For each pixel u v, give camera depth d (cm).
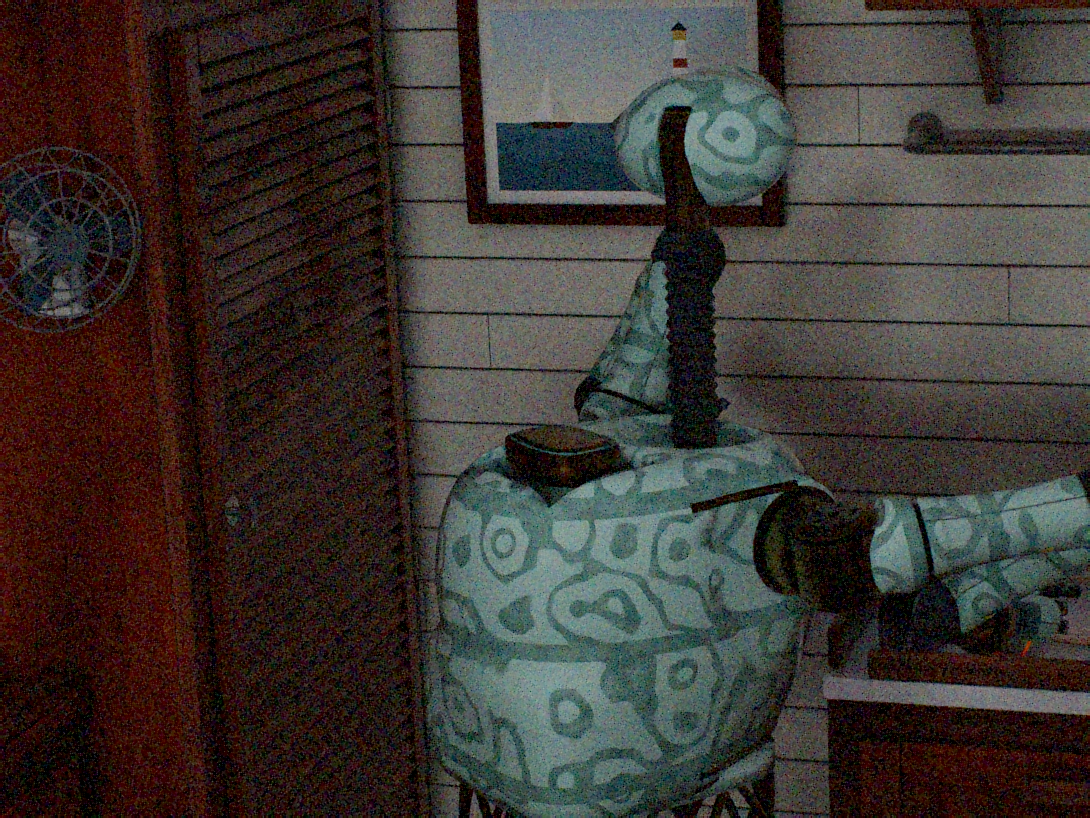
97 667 277.3
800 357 312.8
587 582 220.5
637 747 224.3
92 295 256.3
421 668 338.0
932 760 268.7
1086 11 293.2
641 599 221.4
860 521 221.5
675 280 232.4
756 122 227.2
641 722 223.8
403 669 328.1
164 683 275.3
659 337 255.2
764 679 231.2
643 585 221.3
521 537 221.7
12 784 267.0
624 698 222.6
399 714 327.1
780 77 303.8
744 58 304.9
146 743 277.8
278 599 291.2
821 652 321.2
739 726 231.2
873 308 308.8
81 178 263.8
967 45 298.0
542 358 322.6
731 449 230.1
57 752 275.9
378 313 317.4
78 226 253.5
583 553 220.4
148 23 259.0
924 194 303.7
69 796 274.4
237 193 276.0
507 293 321.9
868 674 268.5
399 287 326.0
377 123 312.7
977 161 300.9
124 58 259.1
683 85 231.2
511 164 316.5
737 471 227.1
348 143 305.6
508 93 314.5
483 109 315.9
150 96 259.9
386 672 321.5
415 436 330.3
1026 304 303.3
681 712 225.4
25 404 272.0
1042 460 307.2
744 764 233.4
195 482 272.4
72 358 269.1
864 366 310.8
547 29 311.1
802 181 307.6
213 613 276.8
